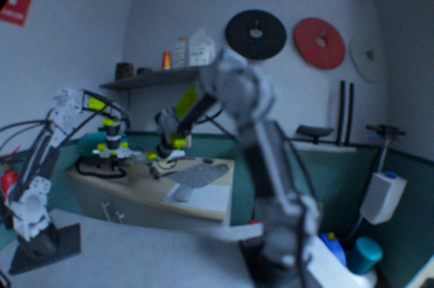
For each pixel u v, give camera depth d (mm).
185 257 244
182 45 668
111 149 488
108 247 218
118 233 270
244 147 193
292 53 720
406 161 471
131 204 461
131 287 148
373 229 647
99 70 711
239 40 725
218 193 506
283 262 162
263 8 666
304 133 768
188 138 906
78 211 593
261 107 176
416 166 386
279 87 786
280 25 661
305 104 781
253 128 184
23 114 264
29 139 309
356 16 526
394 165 575
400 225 414
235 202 1005
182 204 423
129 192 451
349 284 130
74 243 180
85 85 628
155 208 440
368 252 454
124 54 876
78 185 531
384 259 431
